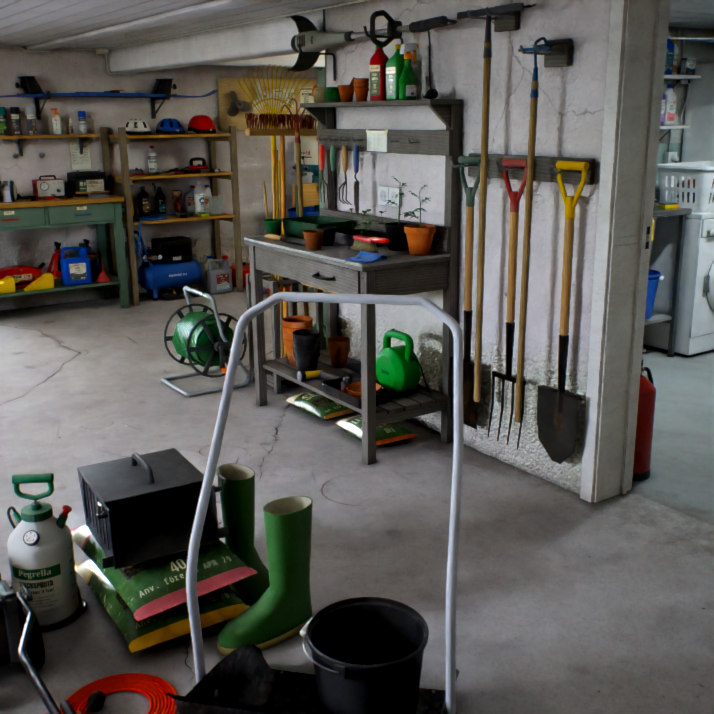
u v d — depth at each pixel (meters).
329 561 2.891
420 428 4.106
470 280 3.605
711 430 4.043
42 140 6.618
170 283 7.028
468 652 2.397
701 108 5.548
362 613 2.139
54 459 3.780
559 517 3.190
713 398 4.494
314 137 7.411
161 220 6.819
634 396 3.299
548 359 3.396
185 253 7.049
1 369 5.143
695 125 5.600
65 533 2.534
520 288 3.458
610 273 3.073
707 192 5.028
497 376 3.544
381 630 2.142
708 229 5.037
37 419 4.284
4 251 6.636
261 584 2.596
